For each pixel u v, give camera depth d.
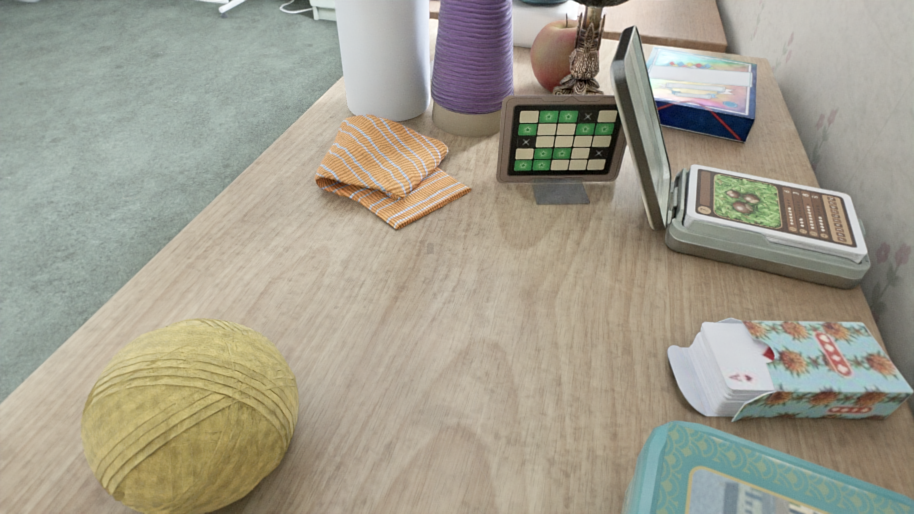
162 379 0.179
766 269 0.316
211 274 0.307
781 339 0.249
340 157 0.364
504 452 0.230
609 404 0.249
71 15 2.903
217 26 2.826
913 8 0.354
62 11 2.947
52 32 2.715
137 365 0.183
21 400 0.244
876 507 0.164
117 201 1.677
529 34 0.558
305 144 0.415
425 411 0.244
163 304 0.289
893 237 0.326
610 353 0.271
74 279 1.420
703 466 0.173
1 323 1.304
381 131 0.382
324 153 0.406
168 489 0.176
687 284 0.309
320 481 0.219
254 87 2.296
